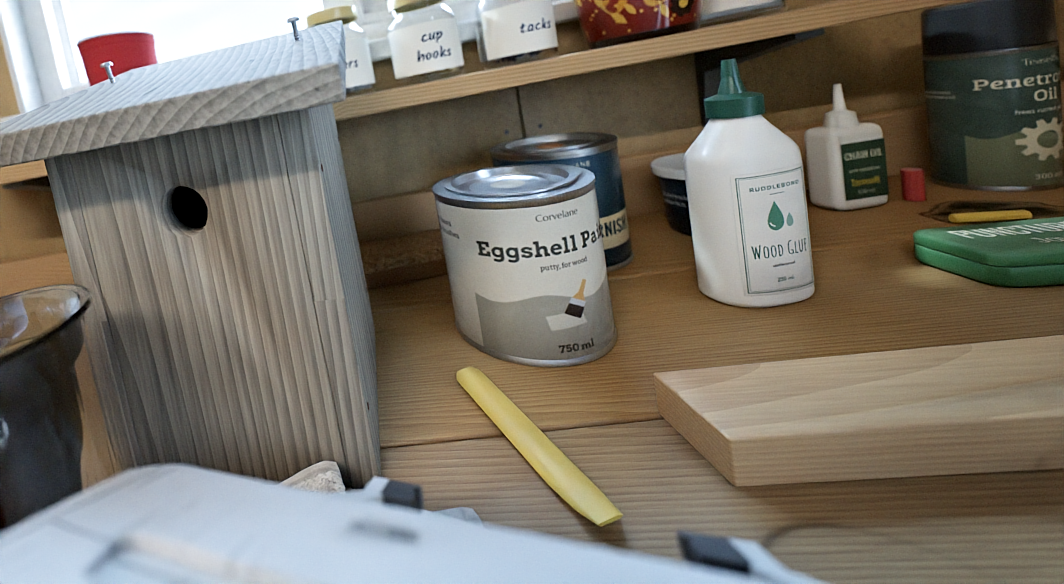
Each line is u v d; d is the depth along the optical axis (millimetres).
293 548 77
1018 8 365
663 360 266
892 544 157
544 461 210
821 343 255
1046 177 373
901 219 373
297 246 211
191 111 175
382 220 515
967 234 293
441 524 86
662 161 448
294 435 223
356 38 439
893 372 200
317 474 204
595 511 182
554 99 511
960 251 284
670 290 336
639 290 344
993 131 383
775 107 490
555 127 514
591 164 373
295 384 220
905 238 346
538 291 275
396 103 413
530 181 320
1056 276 261
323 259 209
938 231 303
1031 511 158
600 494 189
